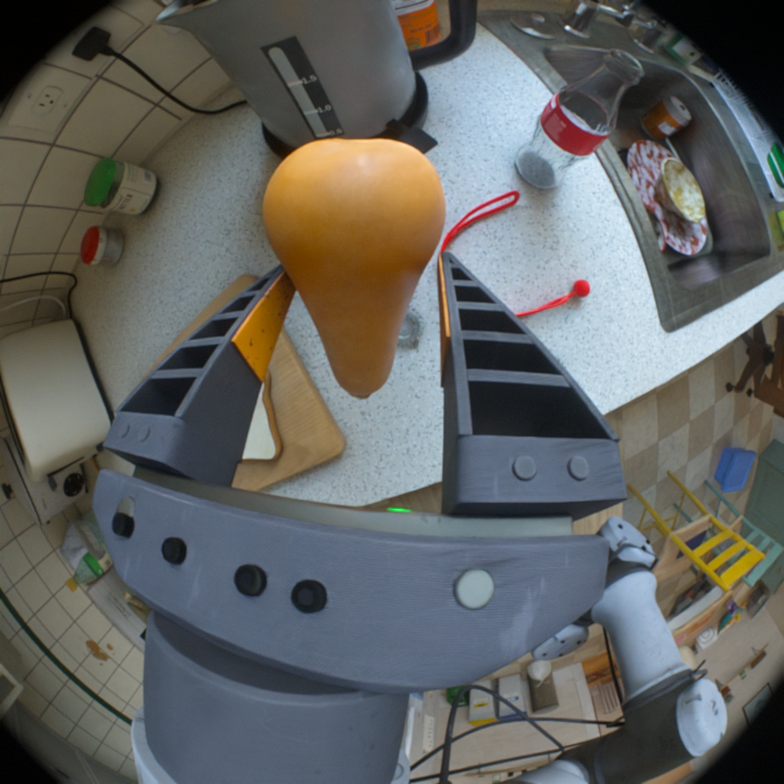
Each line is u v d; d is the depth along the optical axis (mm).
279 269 103
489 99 161
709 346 188
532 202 198
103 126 110
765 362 519
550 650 246
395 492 317
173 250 265
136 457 58
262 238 249
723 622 476
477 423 72
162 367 75
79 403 301
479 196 206
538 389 56
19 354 195
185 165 224
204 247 260
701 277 183
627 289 203
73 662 277
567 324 230
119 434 58
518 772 914
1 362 162
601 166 162
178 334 300
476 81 153
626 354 224
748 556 326
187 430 61
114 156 170
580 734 1022
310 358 283
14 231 109
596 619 201
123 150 172
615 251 193
